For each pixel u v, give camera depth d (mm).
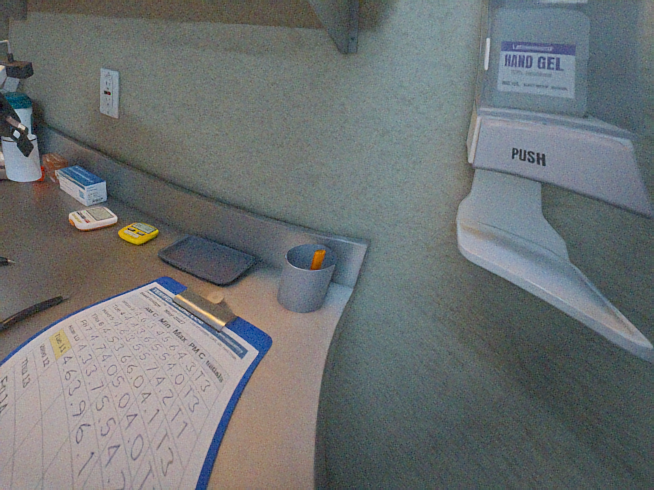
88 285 473
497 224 371
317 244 497
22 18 1192
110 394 311
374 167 509
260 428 298
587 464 365
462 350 403
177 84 762
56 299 416
